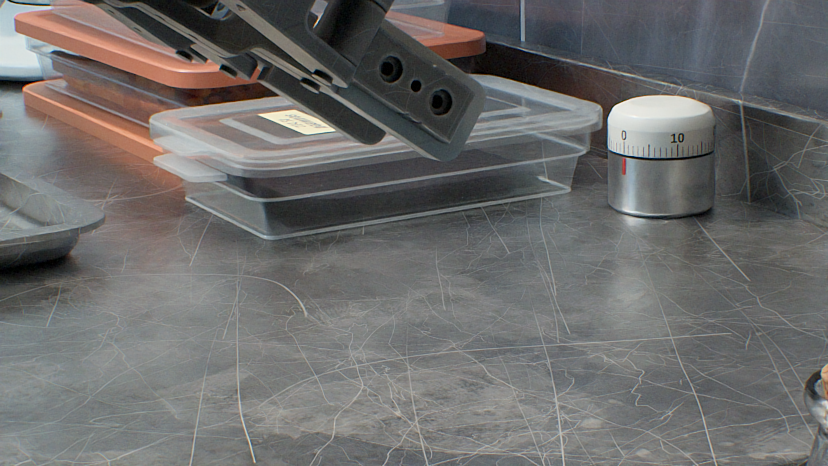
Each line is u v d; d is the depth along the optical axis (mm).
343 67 450
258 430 811
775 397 836
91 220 1067
